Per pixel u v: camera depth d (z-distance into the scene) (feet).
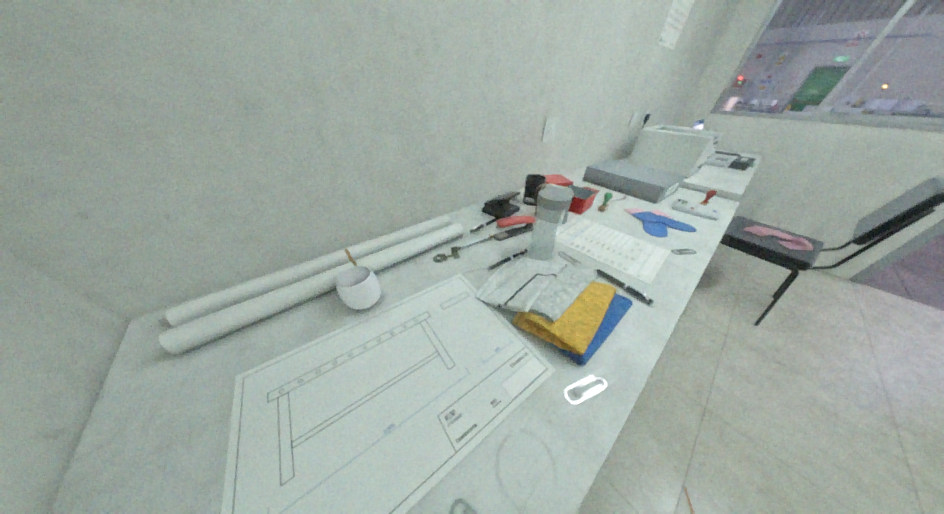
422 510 0.776
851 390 3.584
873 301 5.175
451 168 2.345
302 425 0.954
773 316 4.743
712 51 5.773
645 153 4.444
